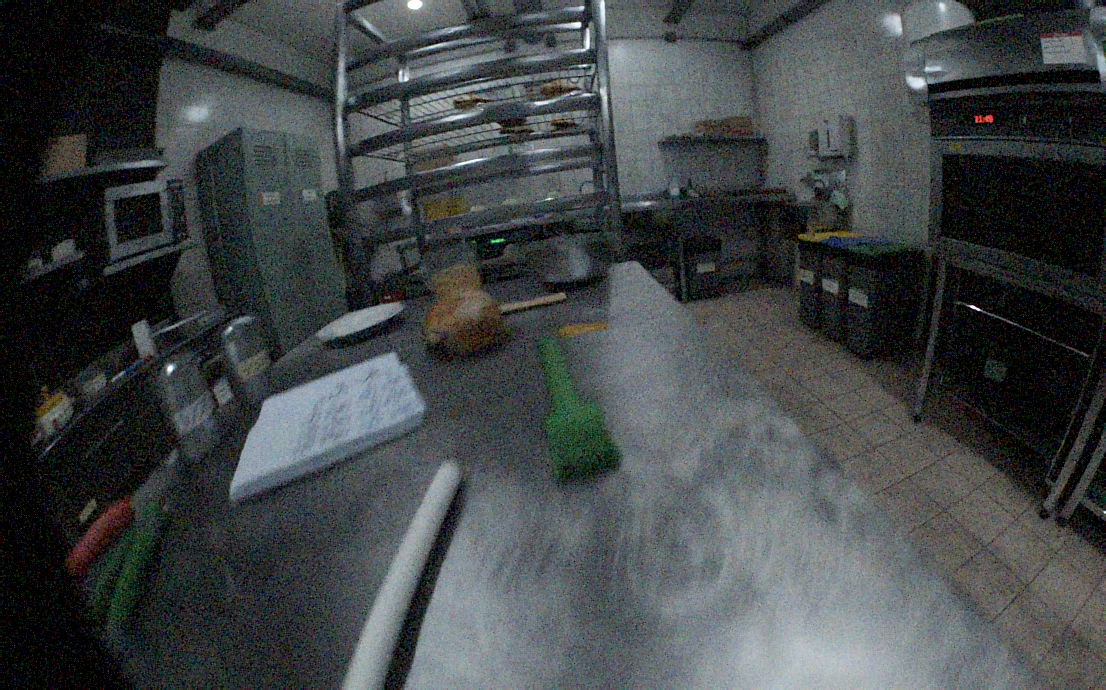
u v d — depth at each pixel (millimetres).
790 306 3170
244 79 1189
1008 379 1204
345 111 574
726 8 3132
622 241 833
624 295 541
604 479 200
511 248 862
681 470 203
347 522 153
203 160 961
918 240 2093
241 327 256
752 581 133
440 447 228
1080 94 492
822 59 2484
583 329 423
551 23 670
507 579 136
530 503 182
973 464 1199
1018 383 1163
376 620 92
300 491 168
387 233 700
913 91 1009
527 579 137
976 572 776
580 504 182
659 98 3408
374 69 2505
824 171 2860
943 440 1375
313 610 95
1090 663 314
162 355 526
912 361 2060
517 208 771
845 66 2277
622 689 92
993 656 72
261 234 1337
